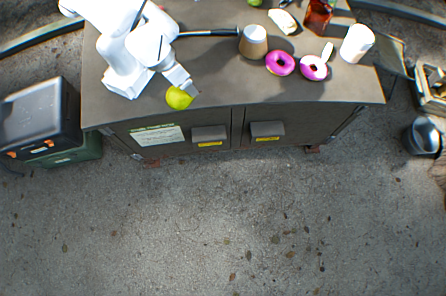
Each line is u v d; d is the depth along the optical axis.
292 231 1.875
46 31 1.967
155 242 1.985
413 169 1.750
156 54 0.609
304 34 0.936
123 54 0.816
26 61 2.110
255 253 1.909
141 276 2.000
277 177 1.885
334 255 1.845
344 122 1.250
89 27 1.041
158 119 1.156
